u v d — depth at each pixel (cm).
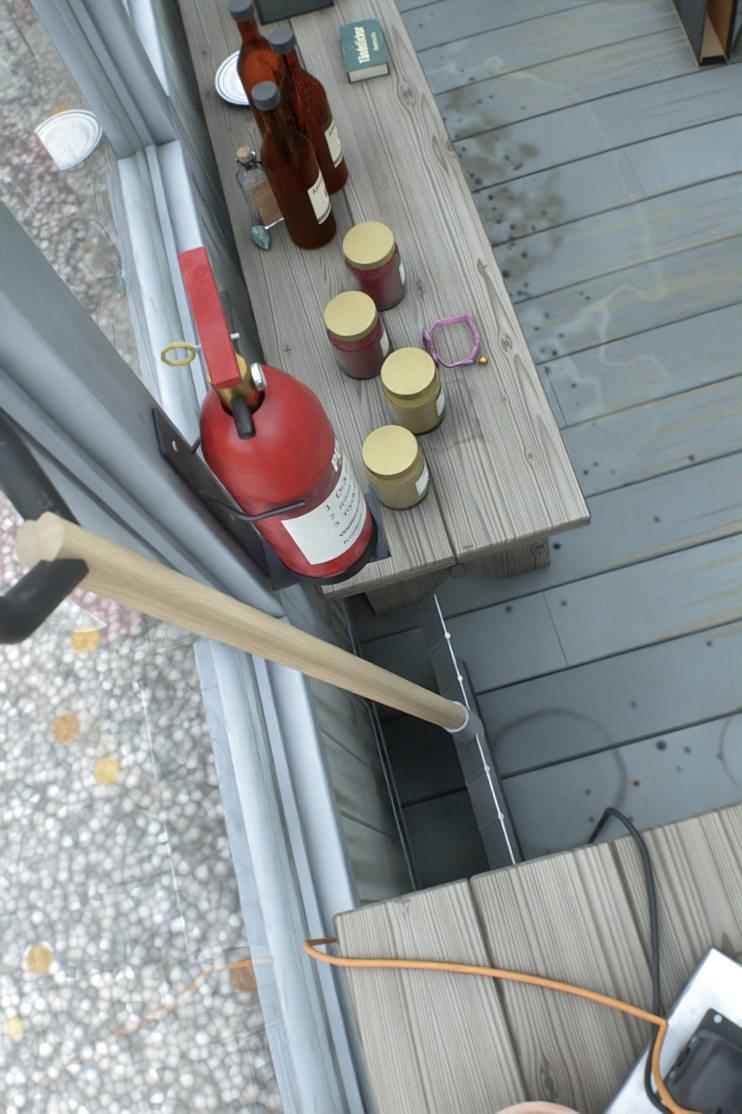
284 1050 92.2
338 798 108.8
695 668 157.4
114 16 114.3
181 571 86.9
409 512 125.8
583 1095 67.6
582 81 202.7
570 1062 68.5
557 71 204.7
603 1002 68.3
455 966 71.5
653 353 178.0
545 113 201.1
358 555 97.6
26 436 62.6
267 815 99.0
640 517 167.6
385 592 159.1
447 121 204.5
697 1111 57.8
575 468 172.7
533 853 151.7
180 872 159.3
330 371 135.1
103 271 205.3
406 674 164.8
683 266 183.2
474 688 162.1
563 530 123.5
